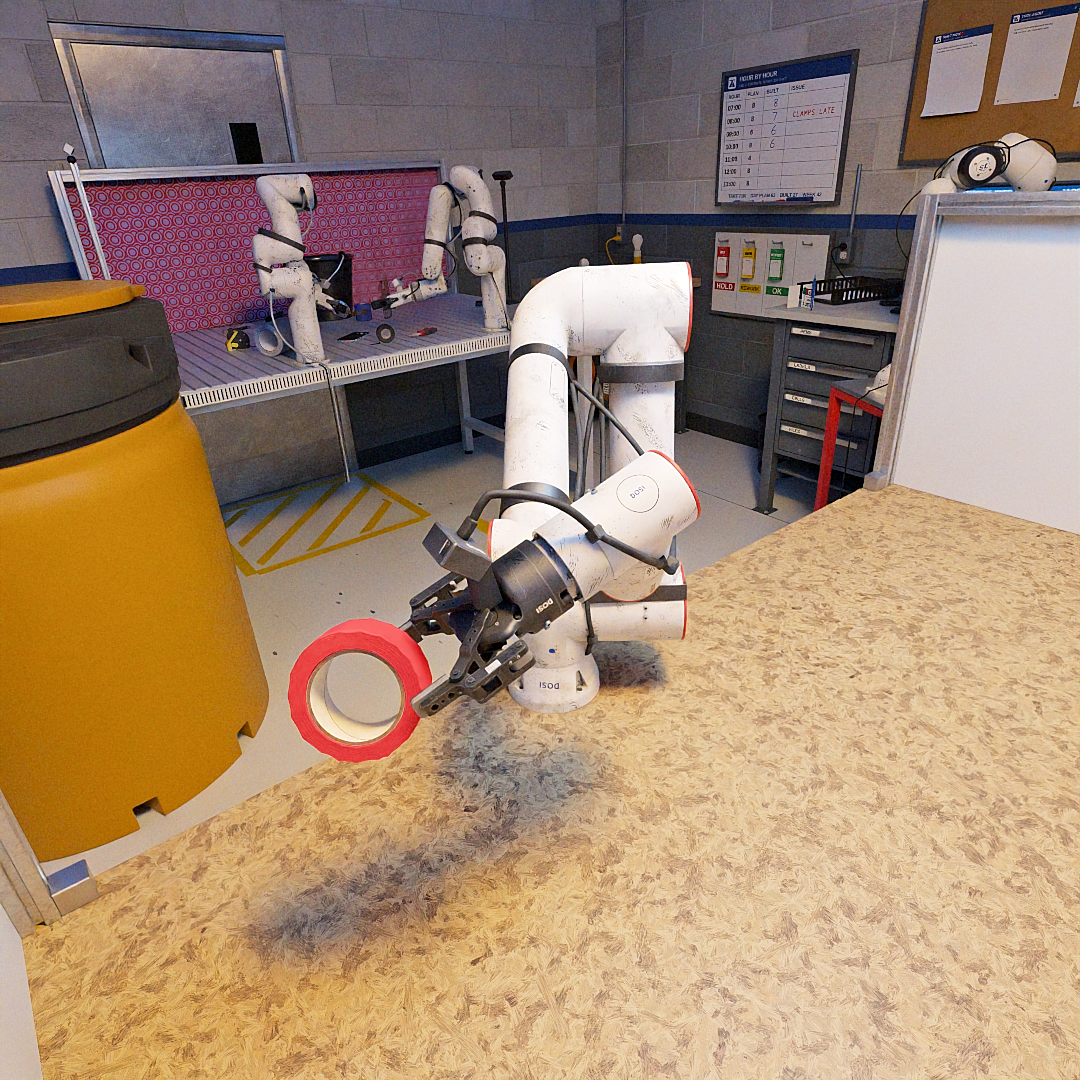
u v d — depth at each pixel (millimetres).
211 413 3578
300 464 3945
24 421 1429
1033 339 1493
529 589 612
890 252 3222
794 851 867
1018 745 1004
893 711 1078
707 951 761
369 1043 696
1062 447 1514
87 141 2924
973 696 1099
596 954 764
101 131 2953
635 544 635
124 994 751
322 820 945
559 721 1094
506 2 3771
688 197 3983
